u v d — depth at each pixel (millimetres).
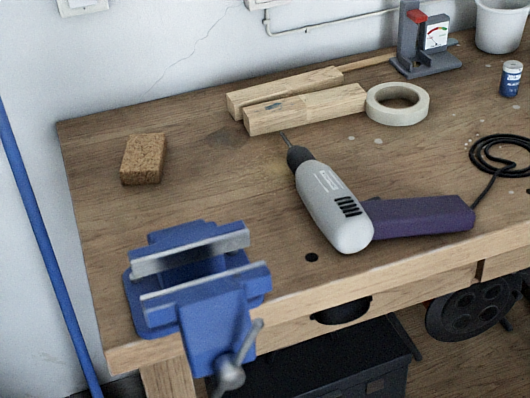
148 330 828
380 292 1030
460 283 1087
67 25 1166
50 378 1652
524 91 1238
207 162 1125
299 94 1243
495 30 1316
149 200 1054
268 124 1173
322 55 1377
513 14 1288
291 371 1354
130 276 892
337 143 1145
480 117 1180
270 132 1184
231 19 1263
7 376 1599
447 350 1568
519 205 989
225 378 715
